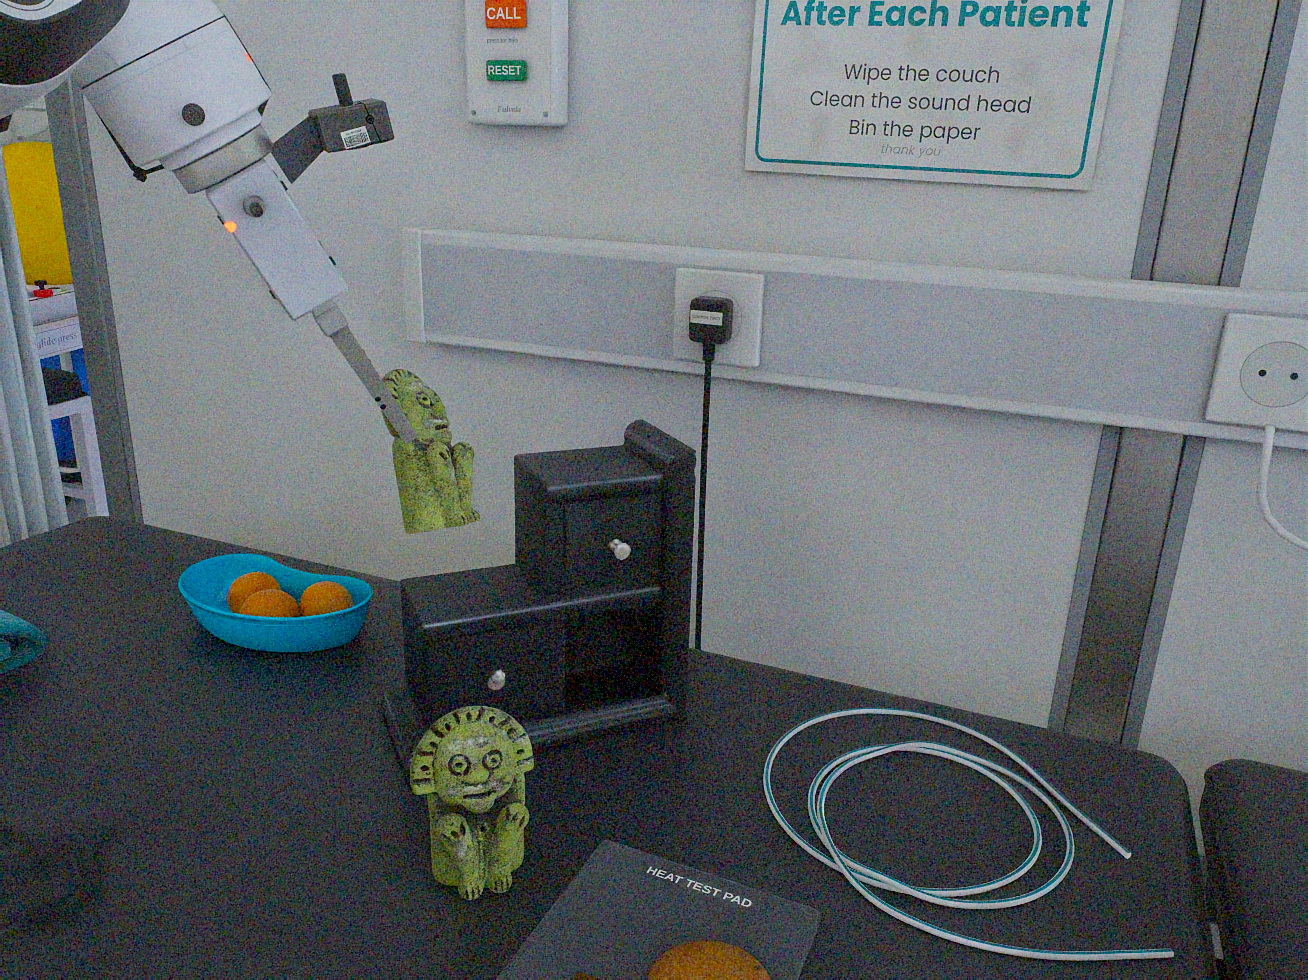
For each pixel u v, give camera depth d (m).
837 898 0.630
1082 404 0.807
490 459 1.109
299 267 0.576
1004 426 0.884
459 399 1.102
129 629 0.932
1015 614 0.929
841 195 0.881
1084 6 0.764
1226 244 0.778
